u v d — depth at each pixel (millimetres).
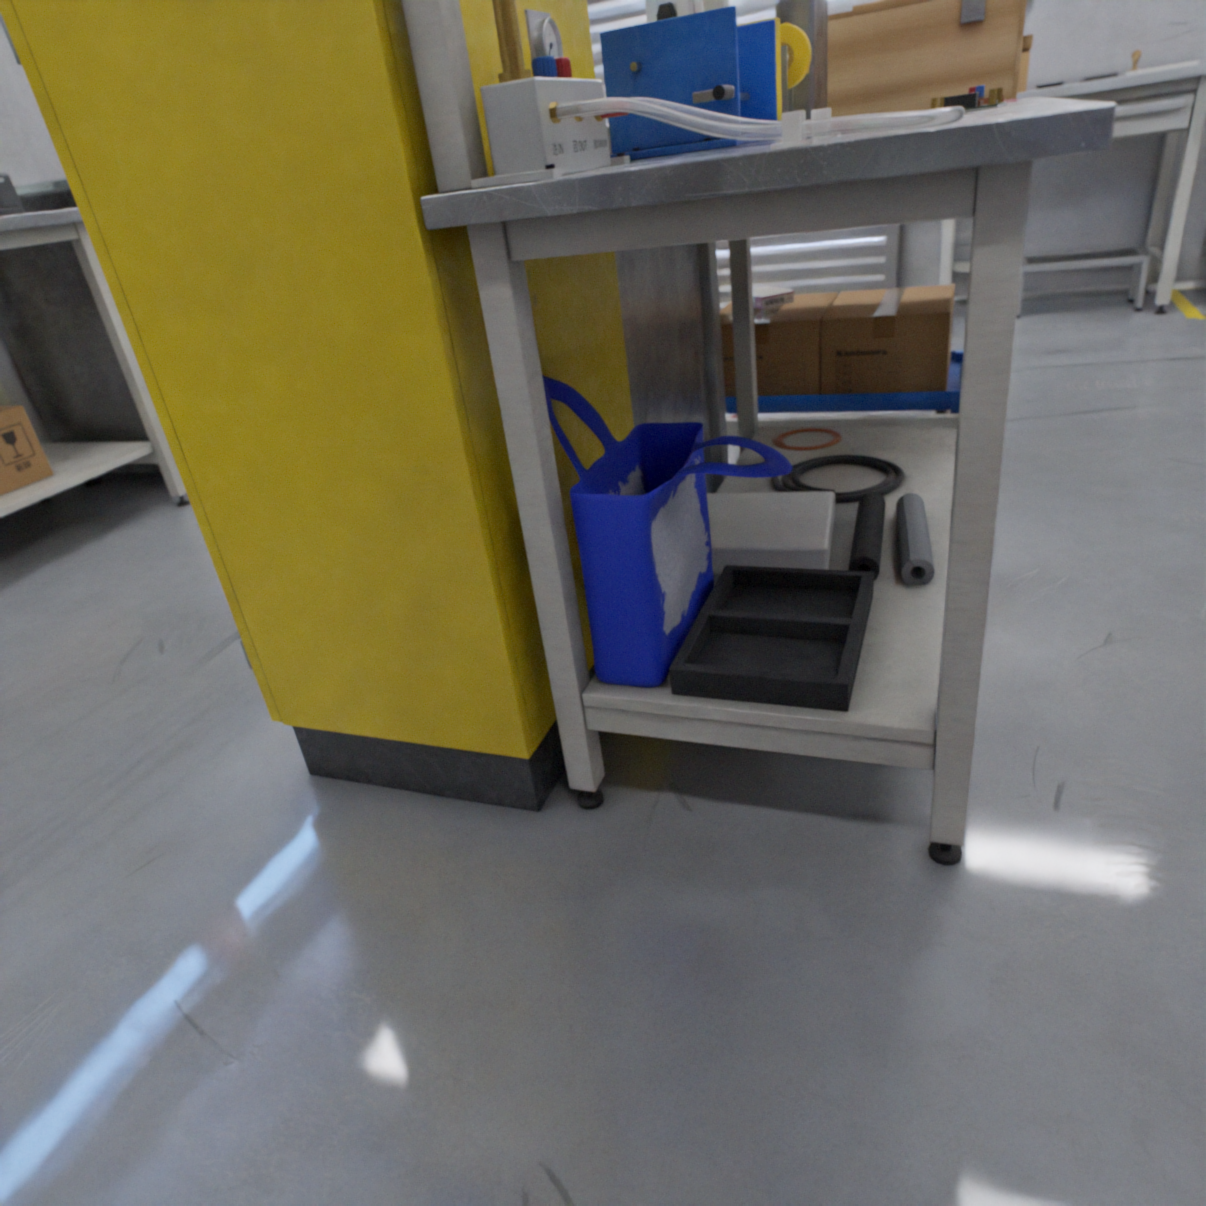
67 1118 917
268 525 1149
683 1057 888
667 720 1113
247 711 1593
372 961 1047
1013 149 668
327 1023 977
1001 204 713
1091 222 3663
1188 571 1612
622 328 1410
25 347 2823
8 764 1537
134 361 2531
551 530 1027
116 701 1687
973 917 994
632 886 1101
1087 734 1247
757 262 4131
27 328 2779
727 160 741
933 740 988
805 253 4037
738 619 1186
